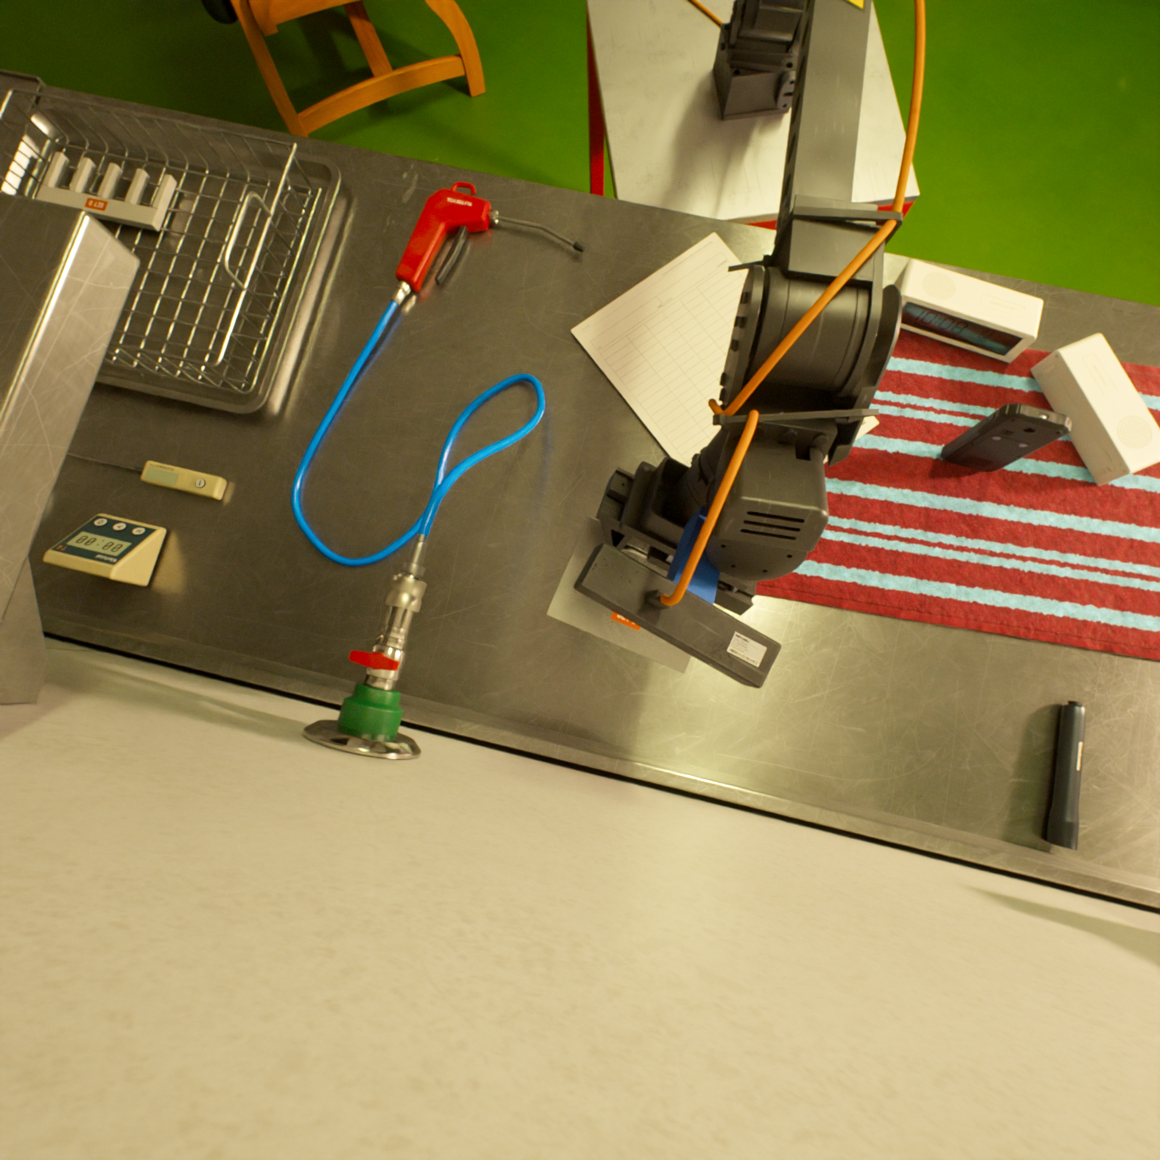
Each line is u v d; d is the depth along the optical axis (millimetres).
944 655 690
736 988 203
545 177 1788
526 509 724
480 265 775
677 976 202
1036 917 423
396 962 169
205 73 1863
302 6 1452
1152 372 734
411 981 161
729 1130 133
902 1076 173
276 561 719
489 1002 160
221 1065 117
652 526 452
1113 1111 182
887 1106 157
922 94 1812
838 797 668
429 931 191
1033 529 707
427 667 697
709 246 768
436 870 244
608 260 773
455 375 752
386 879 223
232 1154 99
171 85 1858
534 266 773
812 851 467
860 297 324
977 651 690
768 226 928
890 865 486
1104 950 376
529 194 790
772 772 673
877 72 934
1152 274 1710
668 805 516
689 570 323
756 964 227
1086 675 684
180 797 256
